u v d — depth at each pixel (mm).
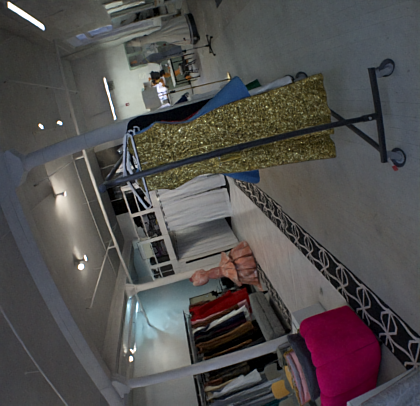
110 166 12128
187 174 1931
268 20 3045
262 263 7607
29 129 6073
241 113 1870
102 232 10116
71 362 5095
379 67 1545
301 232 4203
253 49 3830
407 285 2040
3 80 5042
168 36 7095
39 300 4786
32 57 6766
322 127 1612
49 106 7627
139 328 10417
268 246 6460
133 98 11511
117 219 12855
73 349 5342
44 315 4780
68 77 10079
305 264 4387
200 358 7890
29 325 4194
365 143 2167
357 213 2587
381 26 1510
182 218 10177
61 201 7163
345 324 2825
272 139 1591
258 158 1973
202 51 7198
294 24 2547
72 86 10435
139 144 1835
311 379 2721
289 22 2621
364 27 1667
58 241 6372
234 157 1598
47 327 4733
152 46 9536
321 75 1852
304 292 4765
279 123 1922
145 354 9116
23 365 3616
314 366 2784
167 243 10237
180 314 10707
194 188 9845
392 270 2217
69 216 7461
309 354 2850
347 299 3198
